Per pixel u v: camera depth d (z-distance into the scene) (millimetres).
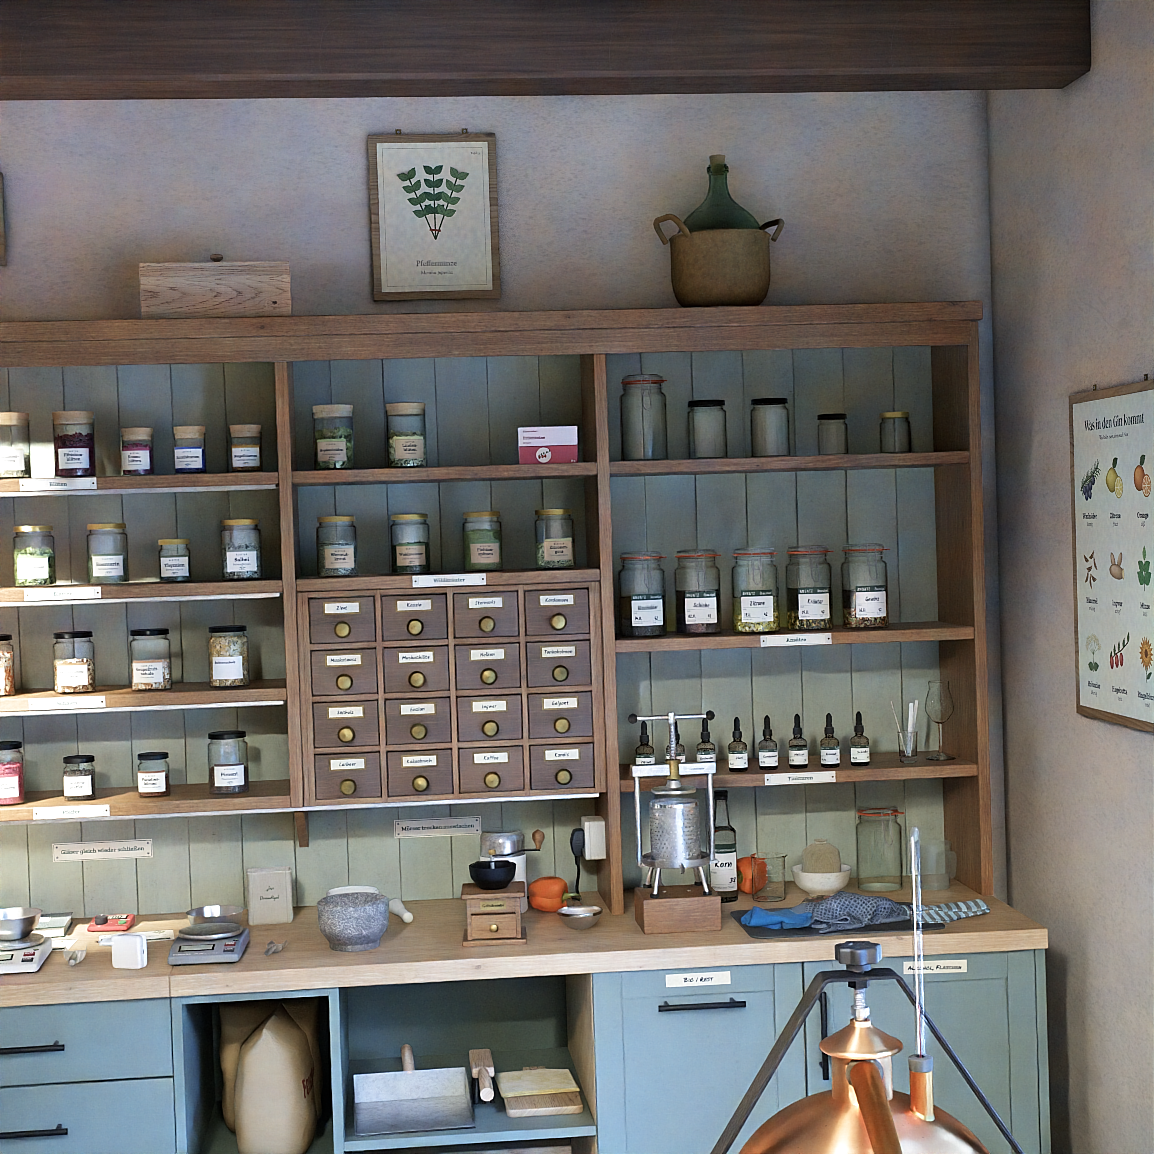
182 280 3965
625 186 4296
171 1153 3659
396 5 3604
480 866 3885
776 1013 3766
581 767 4044
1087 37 3733
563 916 3892
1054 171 3954
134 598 3942
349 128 4233
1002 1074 3821
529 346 3970
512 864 3846
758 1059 3773
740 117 4316
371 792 4003
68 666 3965
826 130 4336
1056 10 3726
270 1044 3776
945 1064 3809
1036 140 4054
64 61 3548
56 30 3546
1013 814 4357
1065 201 3897
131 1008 3645
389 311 4252
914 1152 1318
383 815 4266
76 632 3999
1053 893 4113
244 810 3982
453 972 3682
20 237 4172
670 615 4317
